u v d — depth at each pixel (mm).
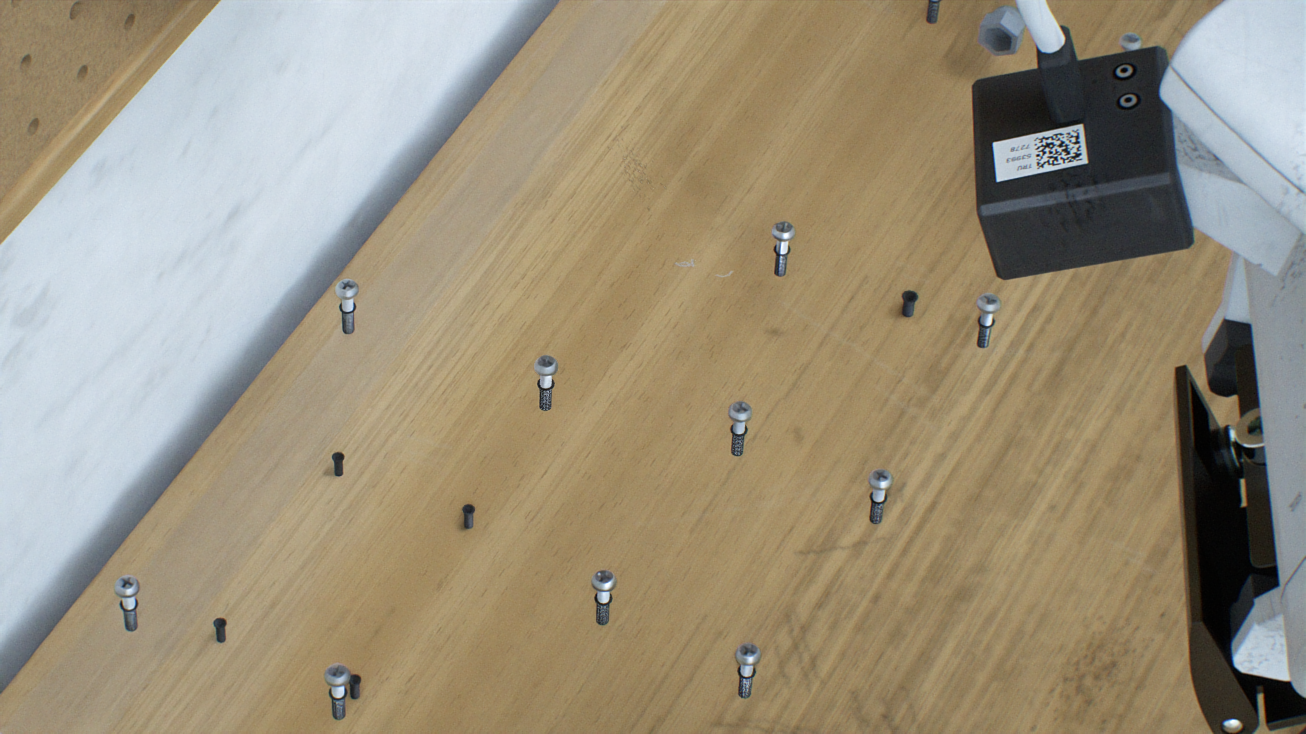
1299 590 749
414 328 1280
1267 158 681
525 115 1353
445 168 1334
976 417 1255
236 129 1210
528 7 1413
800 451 1244
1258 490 823
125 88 1080
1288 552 760
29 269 1111
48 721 1164
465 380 1264
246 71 1199
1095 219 751
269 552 1211
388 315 1284
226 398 1289
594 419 1252
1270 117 679
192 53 1157
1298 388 775
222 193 1219
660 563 1210
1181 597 1203
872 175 1334
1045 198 748
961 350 1276
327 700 1171
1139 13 1394
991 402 1260
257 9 1189
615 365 1269
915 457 1243
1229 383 866
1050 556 1214
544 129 1348
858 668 1182
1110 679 1180
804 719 1168
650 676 1179
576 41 1380
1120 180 744
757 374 1267
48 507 1188
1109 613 1198
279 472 1235
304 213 1289
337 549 1213
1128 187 744
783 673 1180
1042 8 743
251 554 1211
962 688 1177
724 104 1358
